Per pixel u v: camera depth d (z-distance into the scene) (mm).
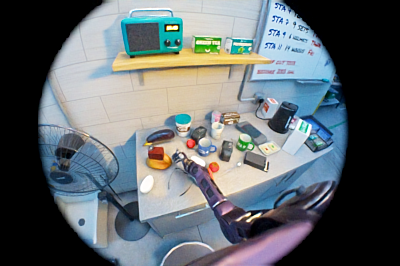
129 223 1255
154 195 664
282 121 1007
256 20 734
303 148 948
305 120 1653
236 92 1062
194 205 640
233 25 724
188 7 607
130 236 1185
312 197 136
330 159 2009
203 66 842
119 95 797
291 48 917
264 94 1125
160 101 912
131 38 504
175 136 976
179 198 661
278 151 918
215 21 686
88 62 625
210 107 1082
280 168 814
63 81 631
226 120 1064
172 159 752
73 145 527
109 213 1334
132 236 1187
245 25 740
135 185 1496
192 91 937
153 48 561
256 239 82
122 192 1517
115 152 1083
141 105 887
